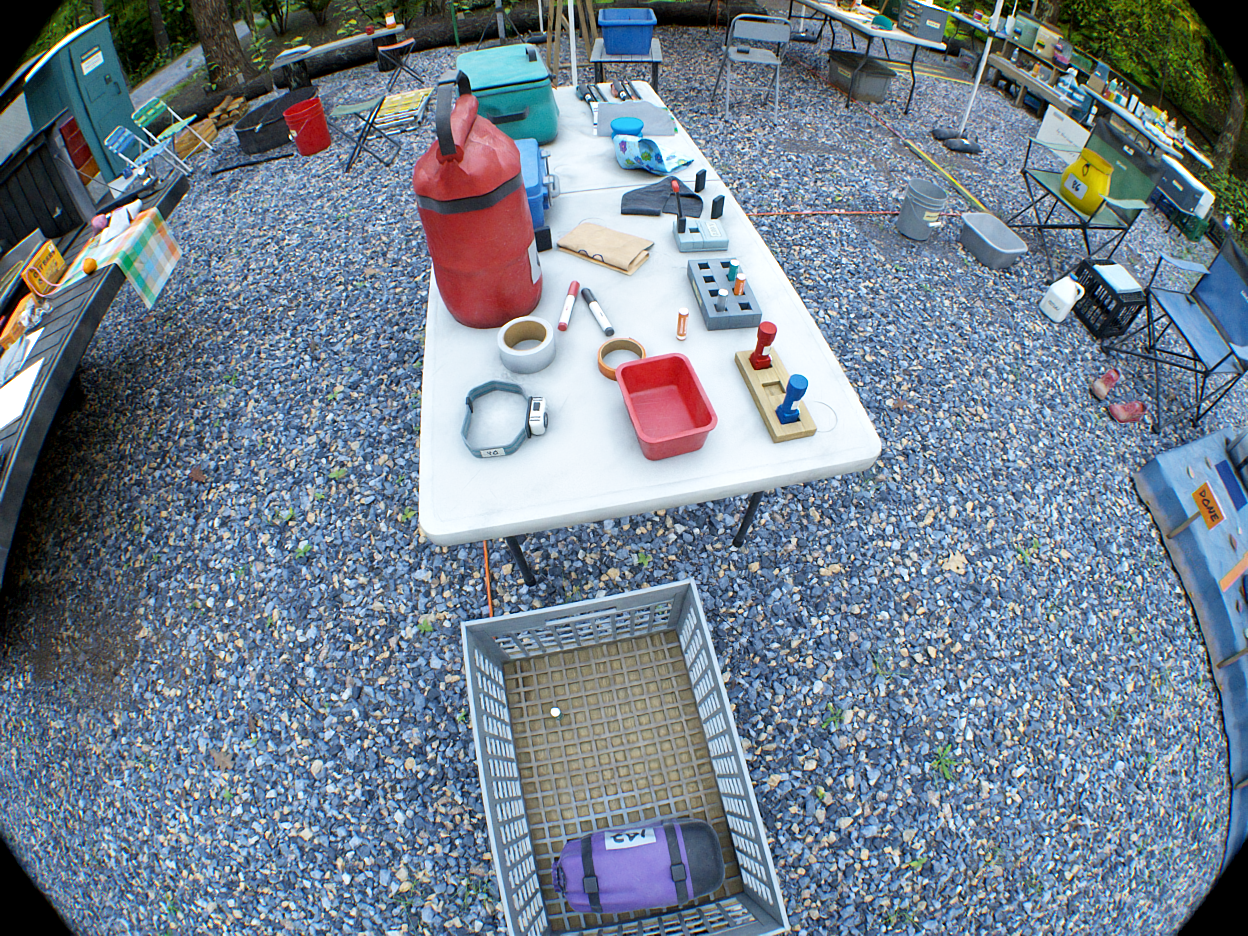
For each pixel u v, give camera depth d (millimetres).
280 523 1591
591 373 925
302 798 1129
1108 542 1508
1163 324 2269
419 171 732
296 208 2753
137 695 1218
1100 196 1956
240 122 3418
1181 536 1405
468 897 1019
